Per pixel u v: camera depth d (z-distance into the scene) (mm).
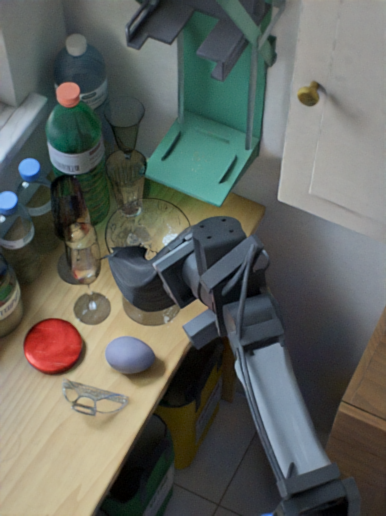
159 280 1480
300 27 1135
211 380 2198
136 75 1674
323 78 1185
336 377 2193
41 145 1761
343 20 1091
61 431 1574
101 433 1574
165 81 1651
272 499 2362
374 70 1130
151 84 1675
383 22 1066
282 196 1414
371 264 1791
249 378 1148
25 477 1534
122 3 1544
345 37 1111
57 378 1621
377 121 1196
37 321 1674
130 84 1701
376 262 1779
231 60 1316
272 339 1181
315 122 1255
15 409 1592
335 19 1100
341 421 1629
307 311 2026
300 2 1370
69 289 1706
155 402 1607
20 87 1598
